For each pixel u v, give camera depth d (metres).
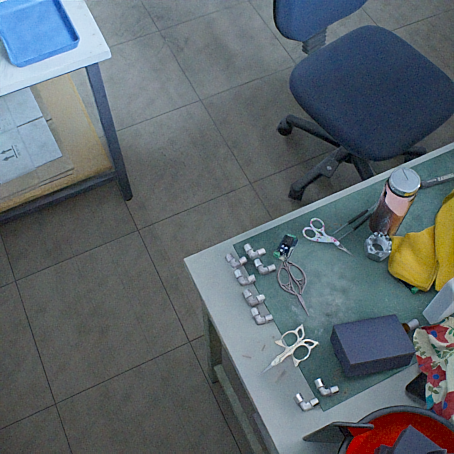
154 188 2.122
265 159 2.186
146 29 2.538
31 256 1.984
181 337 1.842
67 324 1.863
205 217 2.060
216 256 1.116
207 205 2.085
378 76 1.793
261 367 1.009
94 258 1.981
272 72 2.408
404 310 1.058
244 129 2.258
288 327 1.043
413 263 1.089
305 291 1.077
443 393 0.923
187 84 2.375
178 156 2.194
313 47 1.906
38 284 1.932
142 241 2.014
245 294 1.062
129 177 2.146
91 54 1.427
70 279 1.941
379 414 0.900
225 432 1.697
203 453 1.668
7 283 1.934
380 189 1.189
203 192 2.113
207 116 2.291
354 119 1.705
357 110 1.722
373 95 1.752
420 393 0.957
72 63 1.415
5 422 1.710
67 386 1.764
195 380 1.774
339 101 1.738
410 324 1.026
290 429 0.957
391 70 1.805
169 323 1.865
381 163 2.177
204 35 2.518
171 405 1.736
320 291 1.077
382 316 1.007
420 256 1.091
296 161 2.182
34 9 1.507
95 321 1.868
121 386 1.764
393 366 0.972
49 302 1.900
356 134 1.677
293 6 1.595
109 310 1.887
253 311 1.044
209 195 2.107
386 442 0.931
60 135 2.008
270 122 2.275
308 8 1.645
